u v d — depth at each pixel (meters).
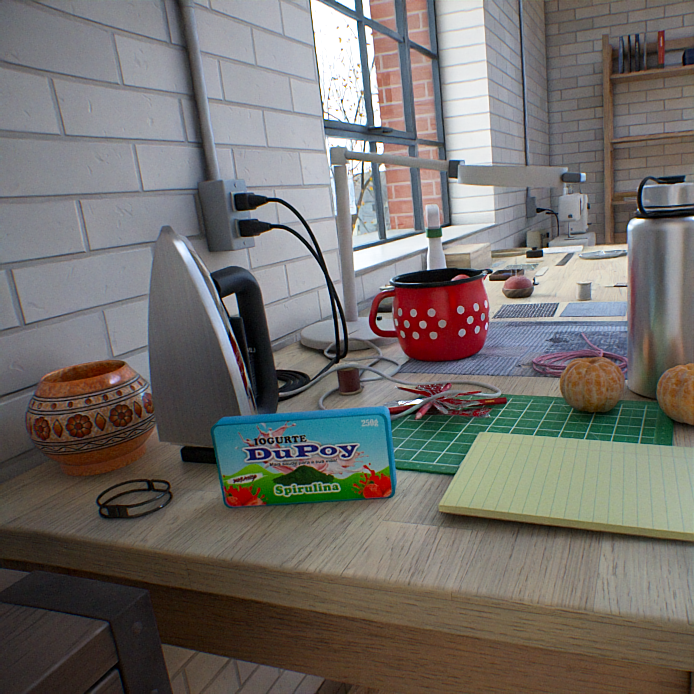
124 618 0.262
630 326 0.713
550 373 0.821
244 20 1.031
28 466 0.677
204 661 0.952
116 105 0.784
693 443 0.585
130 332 0.812
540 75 3.811
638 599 0.378
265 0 1.086
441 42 2.590
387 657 0.502
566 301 1.320
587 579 0.401
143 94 0.826
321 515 0.512
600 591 0.388
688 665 0.361
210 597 0.551
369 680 0.515
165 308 0.579
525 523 0.473
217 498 0.559
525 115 3.305
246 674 1.054
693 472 0.512
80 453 0.610
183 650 0.909
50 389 0.608
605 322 1.096
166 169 0.869
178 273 0.563
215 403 0.591
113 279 0.785
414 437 0.650
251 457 0.525
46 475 0.643
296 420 0.515
